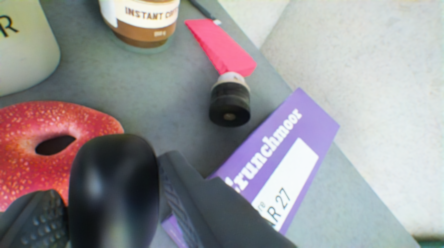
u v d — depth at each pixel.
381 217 0.248
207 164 0.195
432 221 0.522
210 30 0.297
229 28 0.333
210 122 0.222
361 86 0.537
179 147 0.193
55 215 0.071
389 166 0.555
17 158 0.122
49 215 0.067
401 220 0.583
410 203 0.548
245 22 0.569
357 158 0.618
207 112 0.227
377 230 0.235
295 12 0.603
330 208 0.225
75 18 0.223
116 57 0.218
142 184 0.075
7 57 0.139
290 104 0.197
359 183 0.264
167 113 0.207
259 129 0.165
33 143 0.141
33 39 0.150
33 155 0.130
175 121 0.206
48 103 0.148
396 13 0.432
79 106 0.158
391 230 0.244
